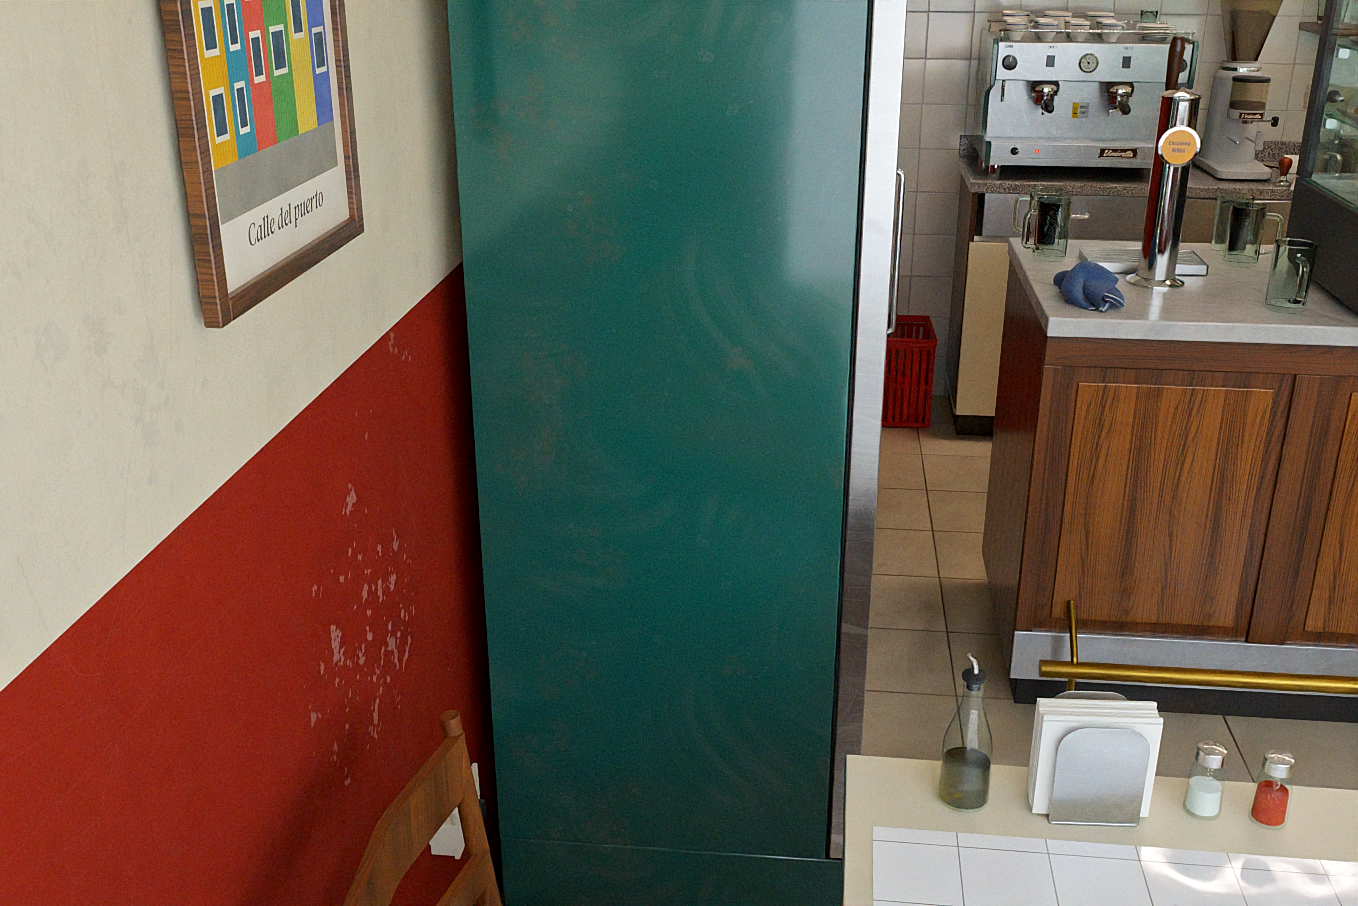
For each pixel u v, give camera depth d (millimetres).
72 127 987
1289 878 1425
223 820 1294
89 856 1053
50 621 986
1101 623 2954
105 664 1065
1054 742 1483
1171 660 2957
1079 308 2729
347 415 1586
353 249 1583
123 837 1105
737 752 2133
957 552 3826
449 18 1747
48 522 978
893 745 2944
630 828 2210
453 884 1512
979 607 3526
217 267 1167
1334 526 2808
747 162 1778
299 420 1441
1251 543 2847
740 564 2005
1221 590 2888
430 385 1917
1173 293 2839
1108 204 4252
